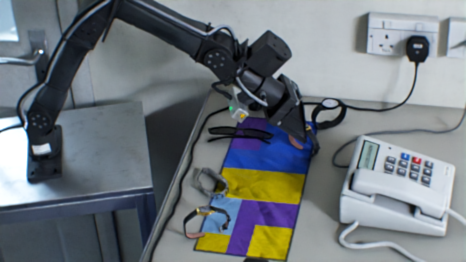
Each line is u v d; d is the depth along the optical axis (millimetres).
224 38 1792
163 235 1752
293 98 1824
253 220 1772
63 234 2549
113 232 2481
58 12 2125
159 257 1704
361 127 2000
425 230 1701
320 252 1693
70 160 1986
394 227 1717
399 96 2066
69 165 1972
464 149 1919
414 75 1972
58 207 1900
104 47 2149
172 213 1794
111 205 1918
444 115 2021
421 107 2050
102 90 2224
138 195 1910
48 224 2549
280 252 1697
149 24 1760
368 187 1696
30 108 1905
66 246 2575
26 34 2174
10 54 2219
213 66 1789
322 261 1674
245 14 2023
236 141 1979
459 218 1703
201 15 2047
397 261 1663
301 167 1896
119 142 2031
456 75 2004
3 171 1966
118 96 2225
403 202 1724
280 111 1833
